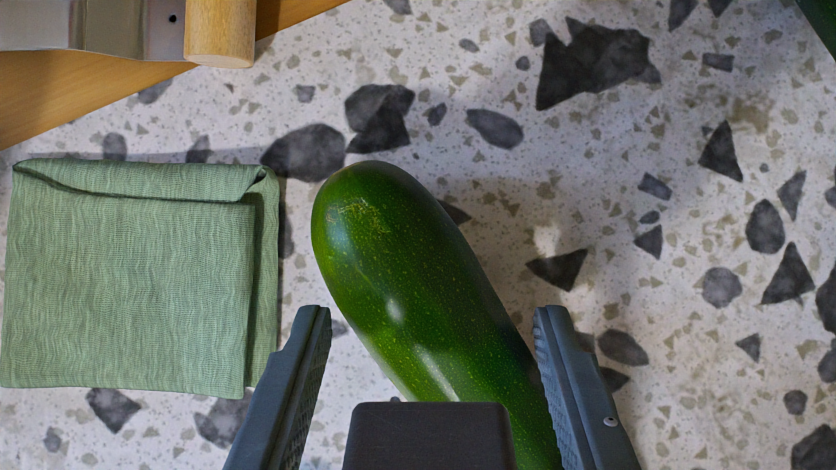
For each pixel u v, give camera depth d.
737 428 0.286
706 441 0.286
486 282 0.253
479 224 0.290
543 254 0.289
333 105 0.292
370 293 0.236
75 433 0.282
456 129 0.292
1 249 0.286
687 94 0.295
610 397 0.203
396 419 0.141
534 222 0.290
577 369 0.217
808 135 0.294
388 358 0.245
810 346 0.289
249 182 0.275
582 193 0.291
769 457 0.286
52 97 0.291
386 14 0.295
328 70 0.293
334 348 0.286
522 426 0.243
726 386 0.287
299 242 0.288
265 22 0.295
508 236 0.290
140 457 0.282
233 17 0.268
